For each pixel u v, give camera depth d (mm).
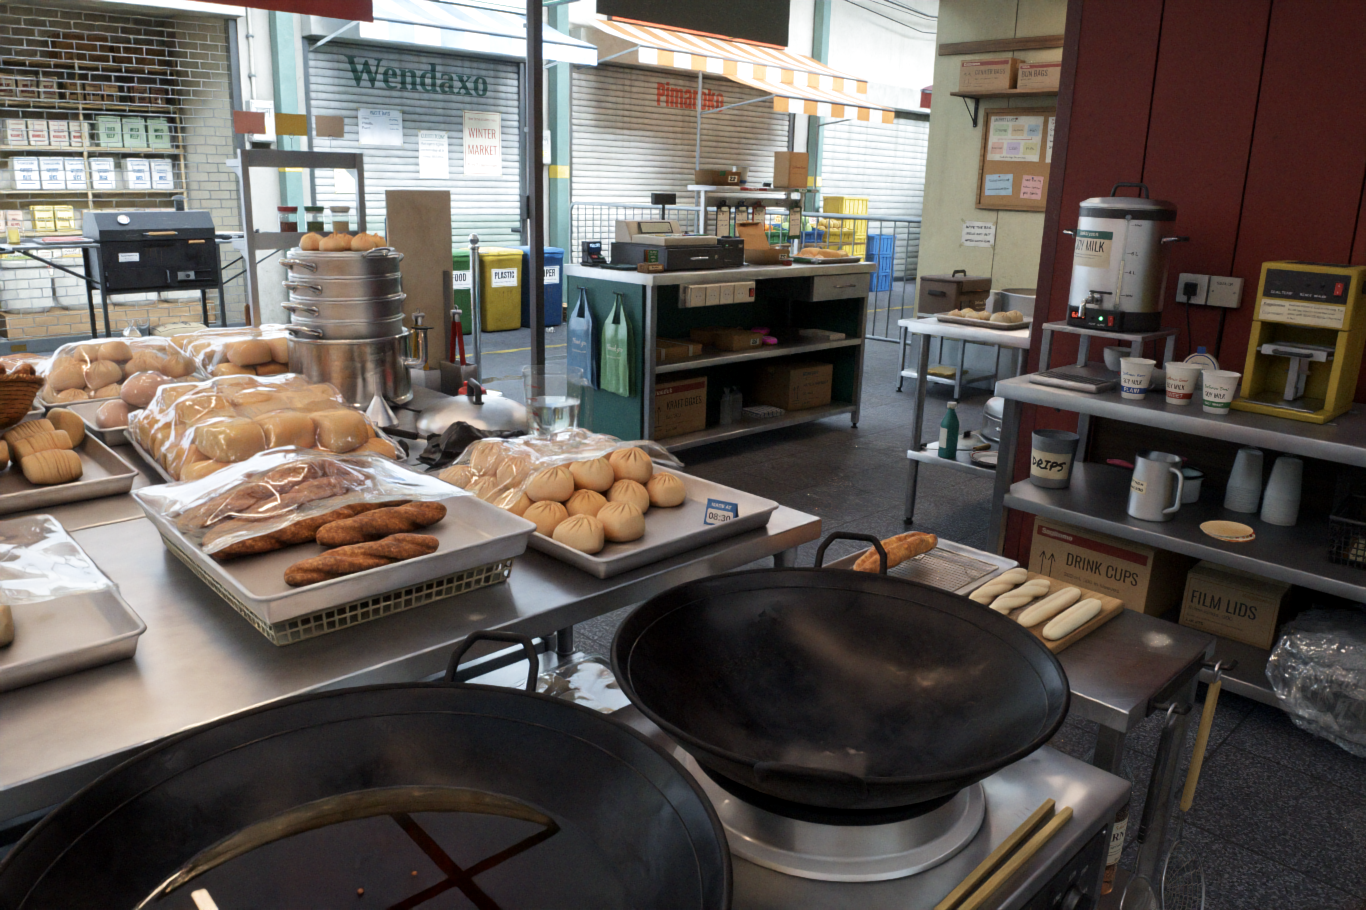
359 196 3281
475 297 5695
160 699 1059
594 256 4409
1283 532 2500
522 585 1398
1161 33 2793
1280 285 2364
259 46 7594
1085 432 3096
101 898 829
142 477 1842
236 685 1096
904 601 1406
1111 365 2931
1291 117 2590
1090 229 2673
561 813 1001
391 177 8669
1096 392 2574
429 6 8209
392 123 8559
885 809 1065
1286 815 2040
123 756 966
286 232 3150
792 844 1076
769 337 4942
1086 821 1160
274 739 1022
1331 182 2548
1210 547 2381
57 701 1045
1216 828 1996
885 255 12767
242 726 1010
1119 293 2638
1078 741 2321
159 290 6350
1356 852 1918
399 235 2788
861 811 1061
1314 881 1834
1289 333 2497
